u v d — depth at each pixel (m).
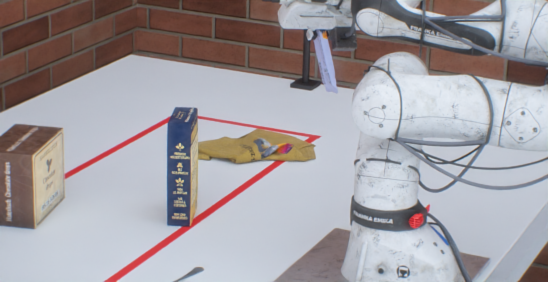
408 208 2.391
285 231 2.668
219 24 4.183
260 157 3.028
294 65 4.116
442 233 2.680
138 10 4.288
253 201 2.812
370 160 2.369
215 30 4.194
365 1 2.419
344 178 2.952
